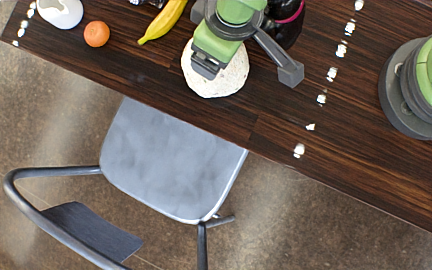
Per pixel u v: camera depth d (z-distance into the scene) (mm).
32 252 1670
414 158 578
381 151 589
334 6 617
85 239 642
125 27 678
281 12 494
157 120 949
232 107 635
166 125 945
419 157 577
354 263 1431
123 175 950
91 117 1659
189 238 1549
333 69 611
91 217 738
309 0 625
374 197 586
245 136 628
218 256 1525
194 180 921
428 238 1385
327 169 602
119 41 678
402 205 577
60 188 1663
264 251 1495
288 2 481
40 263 1659
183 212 917
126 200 1605
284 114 620
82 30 693
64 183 1661
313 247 1464
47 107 1703
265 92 627
